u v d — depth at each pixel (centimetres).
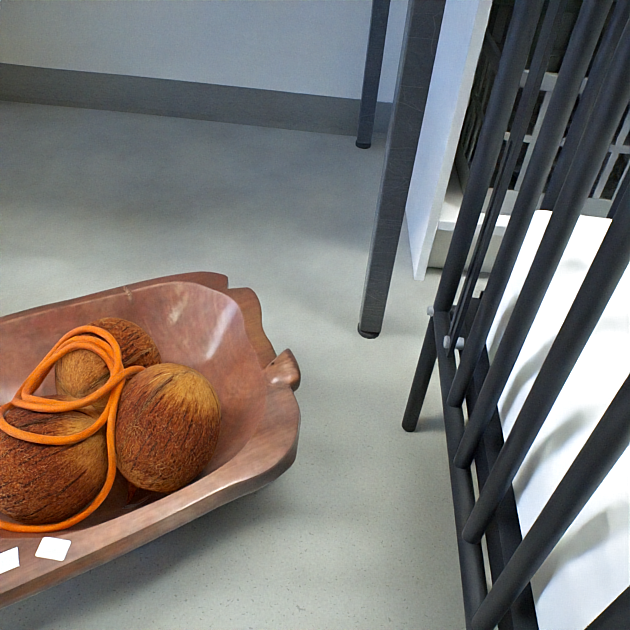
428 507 67.5
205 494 53.2
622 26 41.3
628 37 24.9
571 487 26.1
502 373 38.9
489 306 43.1
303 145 129.2
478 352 46.5
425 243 92.6
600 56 43.1
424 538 64.7
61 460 51.3
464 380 48.8
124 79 129.0
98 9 119.5
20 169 112.1
